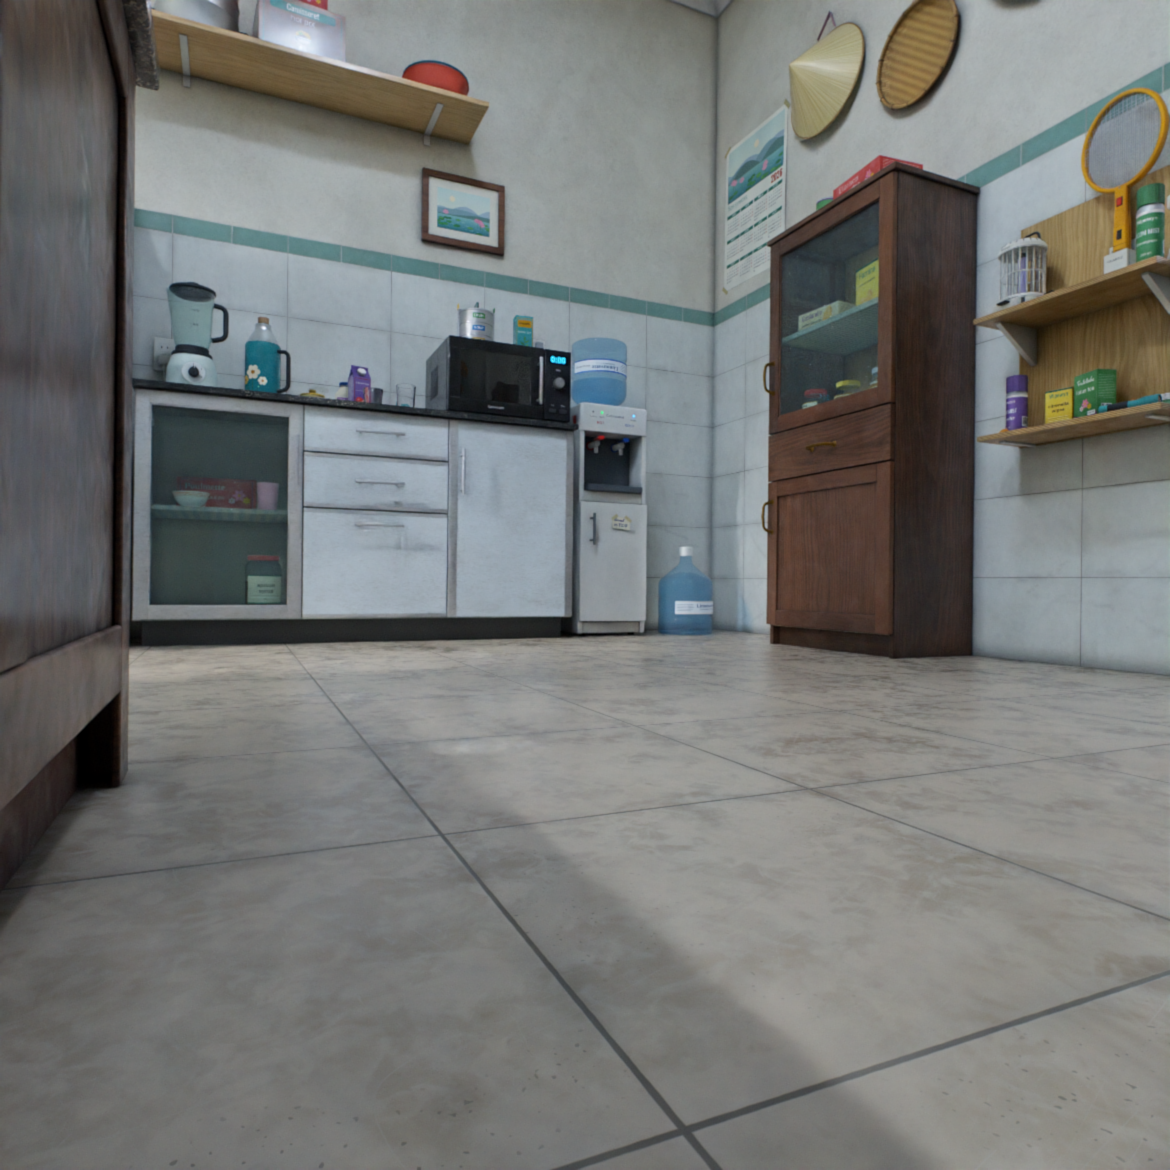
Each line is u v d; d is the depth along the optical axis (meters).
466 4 3.377
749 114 3.656
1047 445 2.297
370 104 3.099
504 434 2.961
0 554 0.387
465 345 2.912
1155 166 2.036
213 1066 0.352
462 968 0.444
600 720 1.253
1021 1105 0.332
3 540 0.392
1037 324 2.277
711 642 2.969
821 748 1.056
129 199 0.840
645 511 3.320
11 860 0.568
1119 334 2.102
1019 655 2.372
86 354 0.658
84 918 0.504
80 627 0.646
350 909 0.522
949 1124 0.320
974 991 0.425
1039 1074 0.353
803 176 3.303
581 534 3.197
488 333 3.083
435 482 2.853
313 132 3.120
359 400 2.978
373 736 1.104
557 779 0.874
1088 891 0.567
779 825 0.715
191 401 2.523
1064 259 2.244
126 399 0.835
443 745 1.048
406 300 3.272
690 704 1.430
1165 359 1.998
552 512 3.044
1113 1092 0.341
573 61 3.586
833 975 0.441
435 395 3.069
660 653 2.474
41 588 0.512
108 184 0.762
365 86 2.987
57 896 0.538
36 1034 0.375
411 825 0.703
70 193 0.587
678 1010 0.403
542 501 3.026
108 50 0.753
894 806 0.781
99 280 0.717
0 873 0.541
